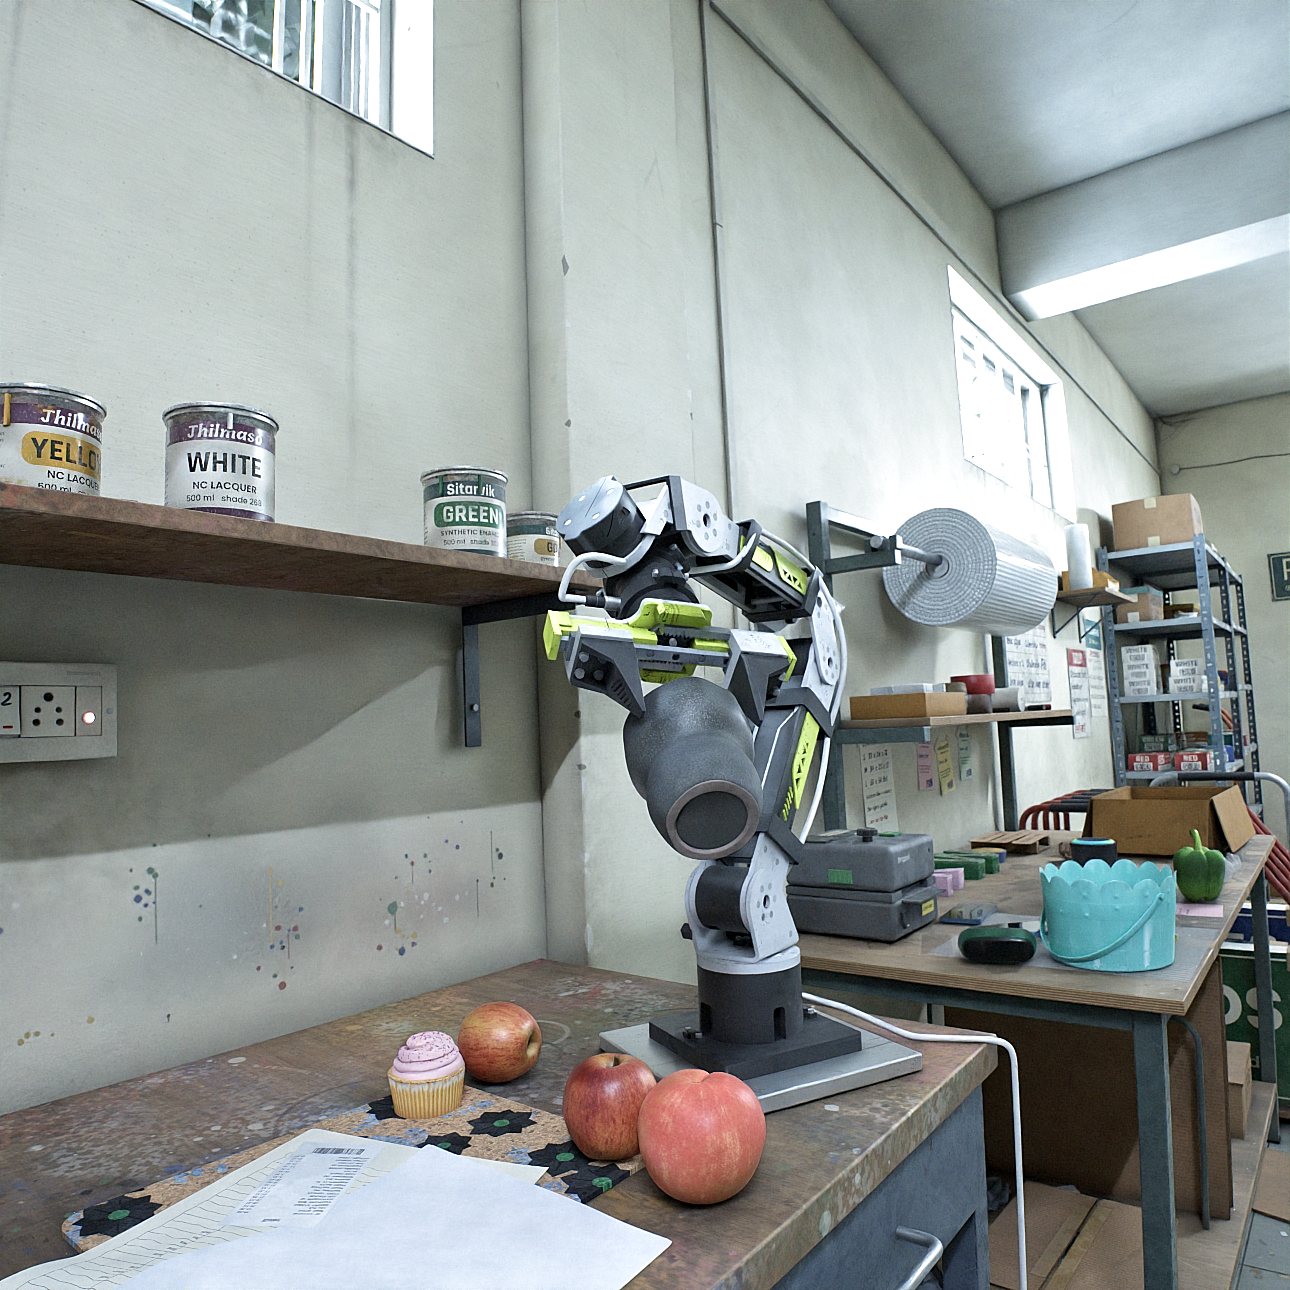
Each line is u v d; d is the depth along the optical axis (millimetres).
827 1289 593
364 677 1077
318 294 1071
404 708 1118
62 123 853
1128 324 4460
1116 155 3049
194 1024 883
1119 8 2369
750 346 1855
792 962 799
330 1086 792
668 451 1461
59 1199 589
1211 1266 1528
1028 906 1679
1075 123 2873
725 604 1696
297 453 1032
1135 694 4093
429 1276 492
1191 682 3933
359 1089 784
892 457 2379
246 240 1002
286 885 975
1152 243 3045
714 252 1780
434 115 1233
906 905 1487
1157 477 5873
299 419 1038
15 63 821
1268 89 2695
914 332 2596
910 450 2483
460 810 1171
